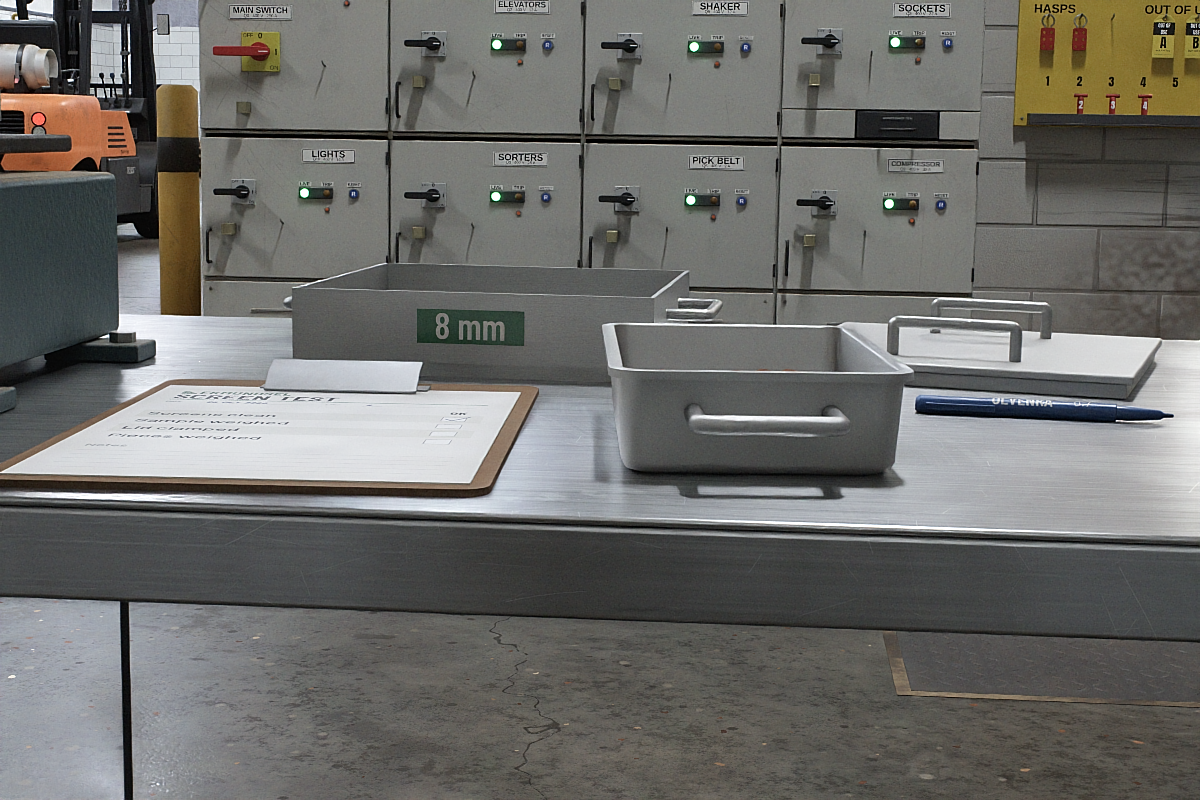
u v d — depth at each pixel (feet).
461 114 18.546
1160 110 19.263
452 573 2.546
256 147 18.779
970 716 9.660
